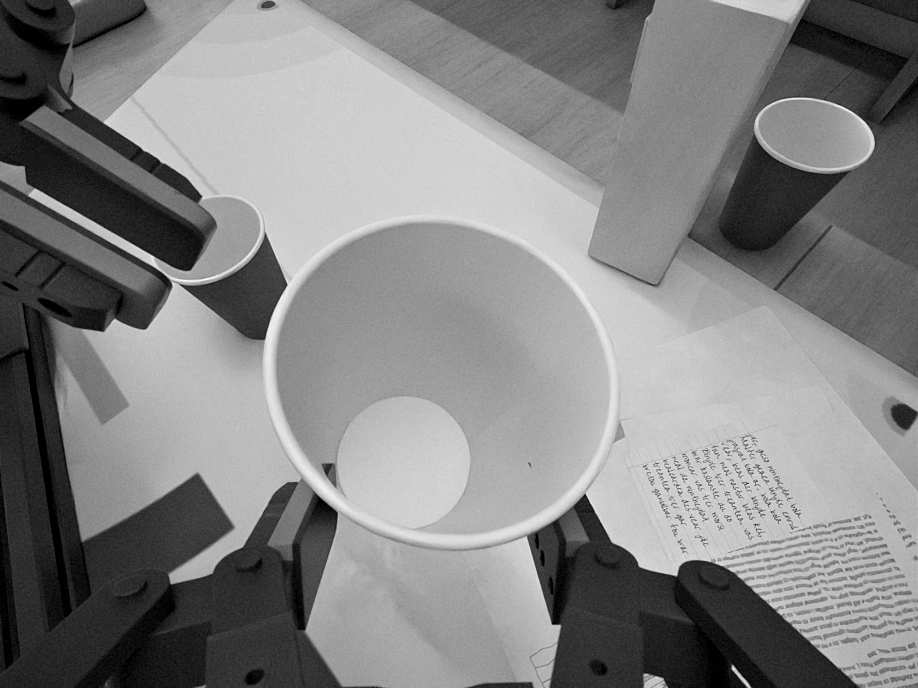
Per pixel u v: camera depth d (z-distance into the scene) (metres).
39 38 0.102
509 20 1.715
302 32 0.627
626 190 0.348
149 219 0.109
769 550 0.306
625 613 0.084
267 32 0.632
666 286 0.407
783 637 0.079
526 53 1.615
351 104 0.549
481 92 0.548
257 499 0.342
